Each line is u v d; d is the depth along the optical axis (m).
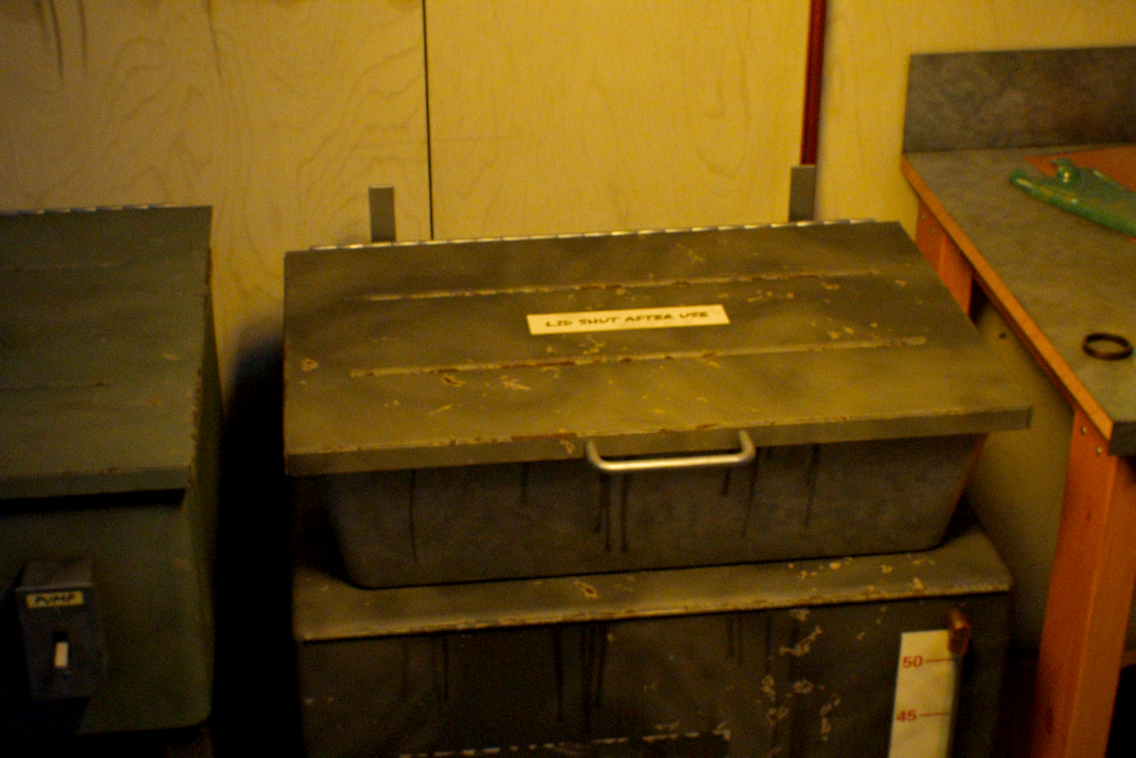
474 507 1.544
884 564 1.626
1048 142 2.057
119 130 1.932
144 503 1.478
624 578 1.608
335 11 1.901
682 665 1.603
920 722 1.661
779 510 1.587
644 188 2.032
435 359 1.604
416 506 1.536
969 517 1.692
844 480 1.574
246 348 2.065
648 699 1.616
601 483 1.544
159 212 1.885
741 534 1.599
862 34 1.979
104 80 1.906
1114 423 1.520
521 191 2.016
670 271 1.760
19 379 1.573
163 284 1.737
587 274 1.754
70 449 1.471
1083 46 2.015
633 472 1.466
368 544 1.556
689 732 1.638
